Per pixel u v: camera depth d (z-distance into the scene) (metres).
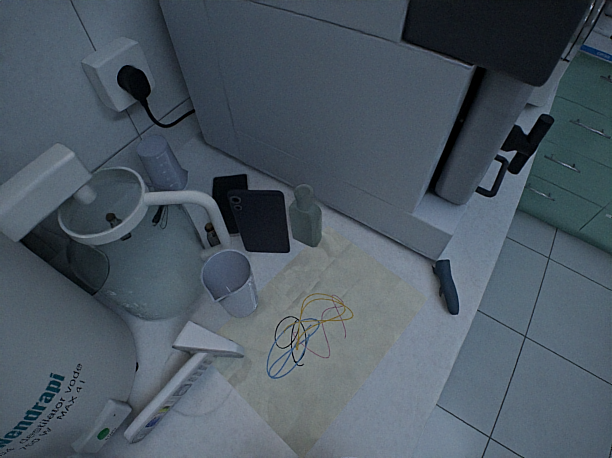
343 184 0.544
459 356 1.331
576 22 0.227
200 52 0.506
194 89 0.590
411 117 0.379
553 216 1.547
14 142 0.446
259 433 0.435
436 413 1.221
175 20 0.483
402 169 0.446
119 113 0.569
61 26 0.425
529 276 1.510
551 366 1.291
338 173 0.531
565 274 1.509
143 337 0.508
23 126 0.446
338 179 0.543
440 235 0.496
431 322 0.510
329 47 0.373
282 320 0.518
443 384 0.462
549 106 0.790
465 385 1.270
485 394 1.249
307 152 0.538
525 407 1.215
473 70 0.319
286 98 0.475
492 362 1.312
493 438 1.164
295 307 0.529
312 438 0.430
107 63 0.466
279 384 0.468
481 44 0.279
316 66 0.403
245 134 0.605
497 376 1.282
